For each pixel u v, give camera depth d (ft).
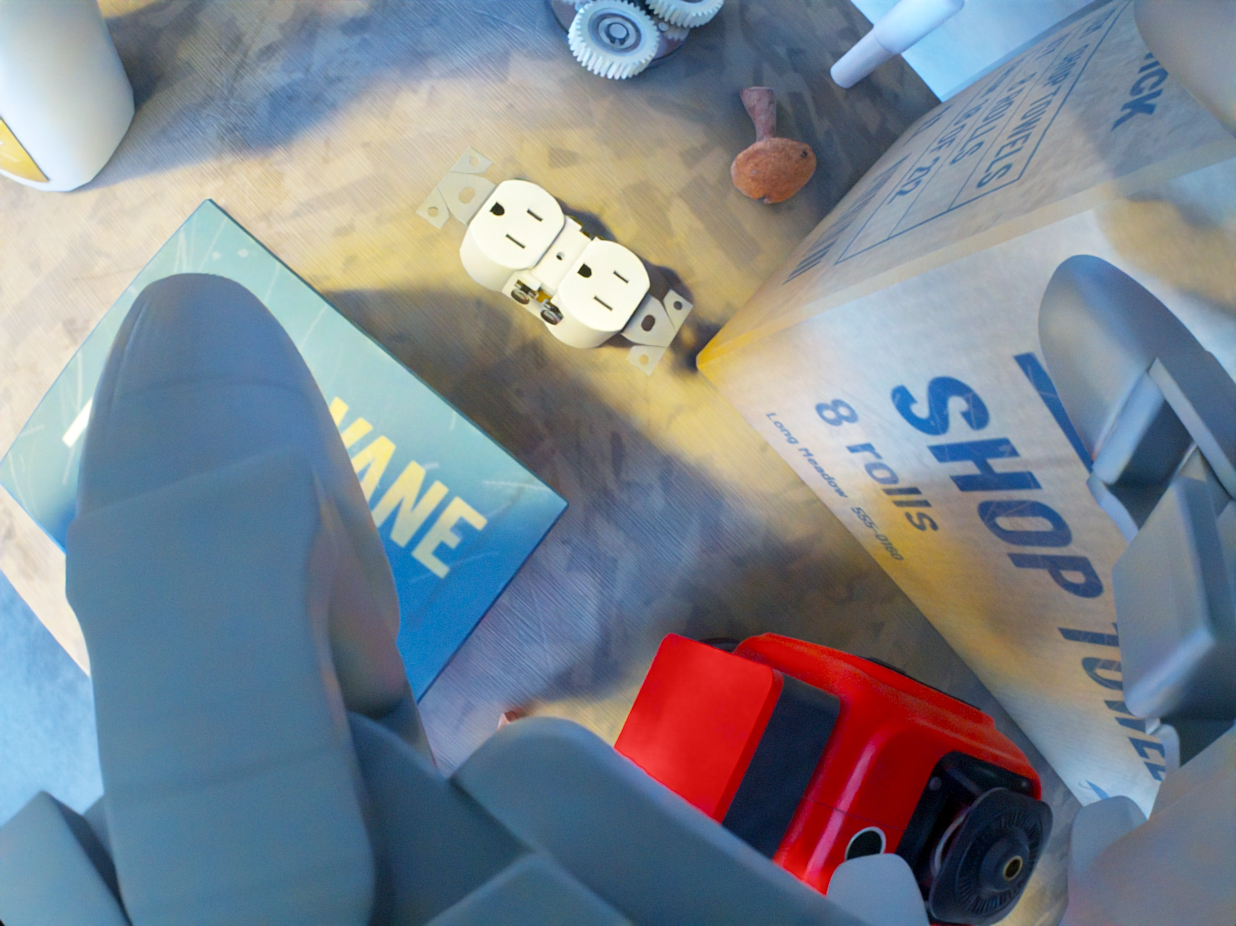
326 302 0.641
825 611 1.140
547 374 1.035
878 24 1.066
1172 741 0.254
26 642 3.114
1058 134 0.560
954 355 0.682
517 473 0.682
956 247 0.591
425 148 1.003
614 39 1.019
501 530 0.675
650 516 1.065
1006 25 1.738
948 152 0.805
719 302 1.121
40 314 0.824
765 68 1.182
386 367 0.653
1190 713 0.252
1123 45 0.582
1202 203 0.371
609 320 0.957
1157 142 0.402
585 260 0.953
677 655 0.843
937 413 0.768
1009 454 0.724
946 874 0.621
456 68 1.023
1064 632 0.875
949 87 2.060
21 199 0.814
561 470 1.032
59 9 0.537
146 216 0.879
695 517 1.086
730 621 1.091
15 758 3.007
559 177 1.059
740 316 1.068
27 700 3.079
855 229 0.883
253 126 0.930
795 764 0.654
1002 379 0.655
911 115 1.273
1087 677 0.904
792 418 1.006
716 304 1.119
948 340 0.673
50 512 0.550
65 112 0.674
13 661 3.074
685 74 1.135
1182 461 0.323
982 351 0.649
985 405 0.699
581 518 1.036
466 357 1.004
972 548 0.909
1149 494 0.337
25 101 0.592
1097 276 0.347
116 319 0.580
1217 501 0.253
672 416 1.086
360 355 0.647
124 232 0.868
